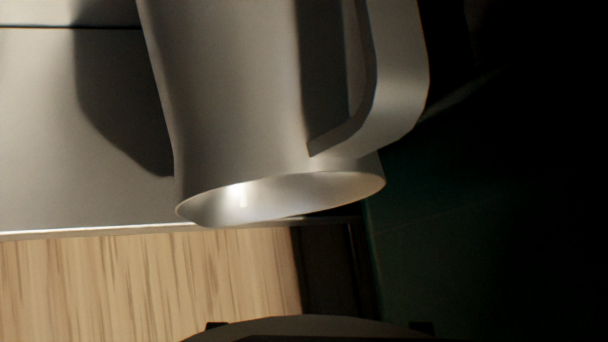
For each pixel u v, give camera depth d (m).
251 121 0.323
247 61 0.326
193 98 0.336
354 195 0.367
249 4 0.328
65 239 0.432
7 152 0.418
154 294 0.436
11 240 0.420
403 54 0.292
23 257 0.425
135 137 0.436
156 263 0.440
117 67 0.442
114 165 0.430
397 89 0.291
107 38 0.445
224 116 0.328
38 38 0.436
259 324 0.160
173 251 0.444
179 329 0.435
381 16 0.293
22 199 0.414
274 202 0.384
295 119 0.322
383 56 0.289
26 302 0.420
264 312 0.448
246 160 0.320
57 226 0.415
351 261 0.470
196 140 0.335
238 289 0.448
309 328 0.154
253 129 0.323
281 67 0.324
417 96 0.294
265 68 0.325
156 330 0.432
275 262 0.456
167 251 0.443
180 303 0.438
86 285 0.429
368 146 0.311
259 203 0.386
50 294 0.424
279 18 0.327
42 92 0.429
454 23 0.490
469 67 0.494
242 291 0.448
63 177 0.422
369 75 0.290
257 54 0.325
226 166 0.323
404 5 0.297
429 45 0.491
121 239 0.439
